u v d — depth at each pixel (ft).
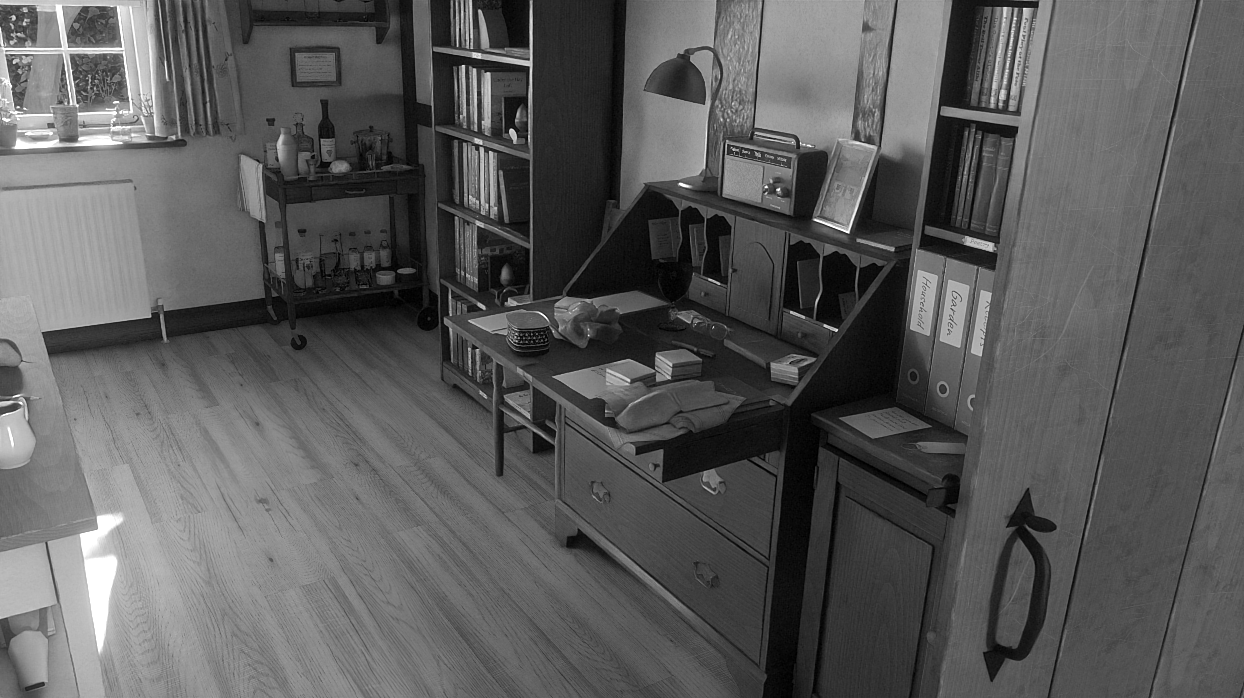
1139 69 3.068
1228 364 3.641
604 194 11.141
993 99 6.128
